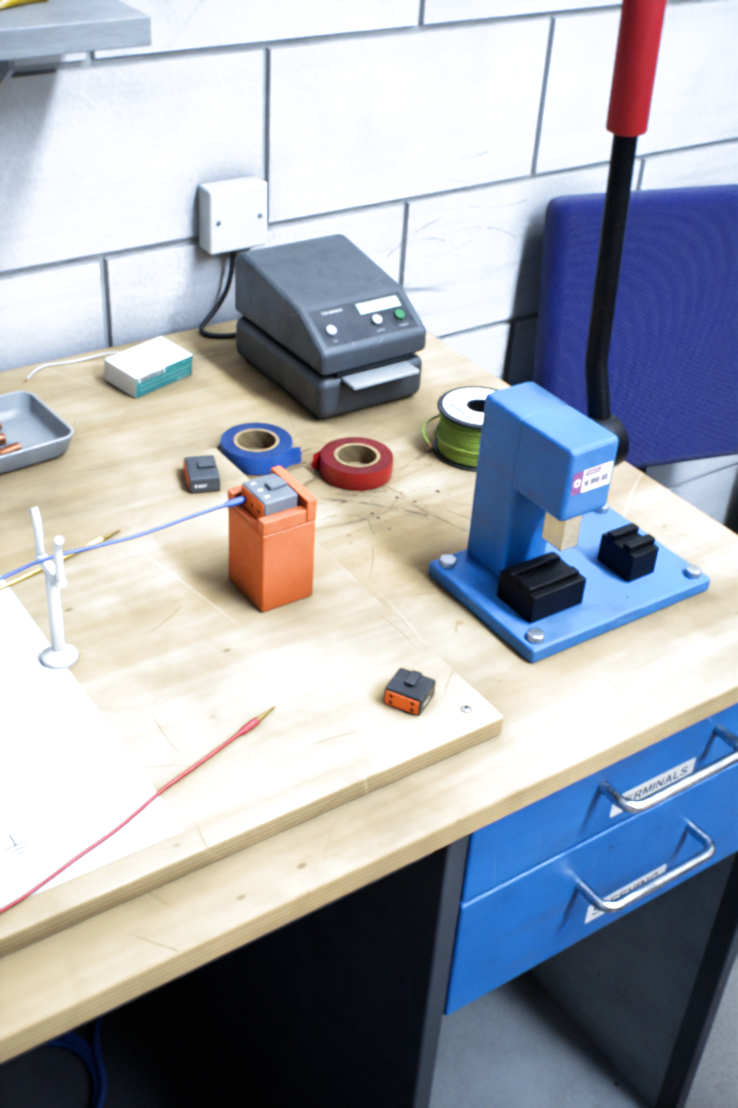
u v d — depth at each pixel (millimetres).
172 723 912
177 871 816
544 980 1668
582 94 1648
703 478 2255
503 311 1766
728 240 1746
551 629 1031
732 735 1048
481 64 1535
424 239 1622
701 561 1147
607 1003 1559
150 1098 1451
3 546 1077
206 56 1334
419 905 983
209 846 822
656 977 1458
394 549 1136
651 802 983
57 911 773
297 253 1358
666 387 1818
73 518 1117
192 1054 1499
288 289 1302
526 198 1684
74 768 870
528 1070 1572
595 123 1686
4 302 1345
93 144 1312
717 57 1750
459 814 880
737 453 1919
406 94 1496
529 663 1017
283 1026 1325
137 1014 1539
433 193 1602
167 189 1385
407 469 1249
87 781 861
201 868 829
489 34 1519
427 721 928
